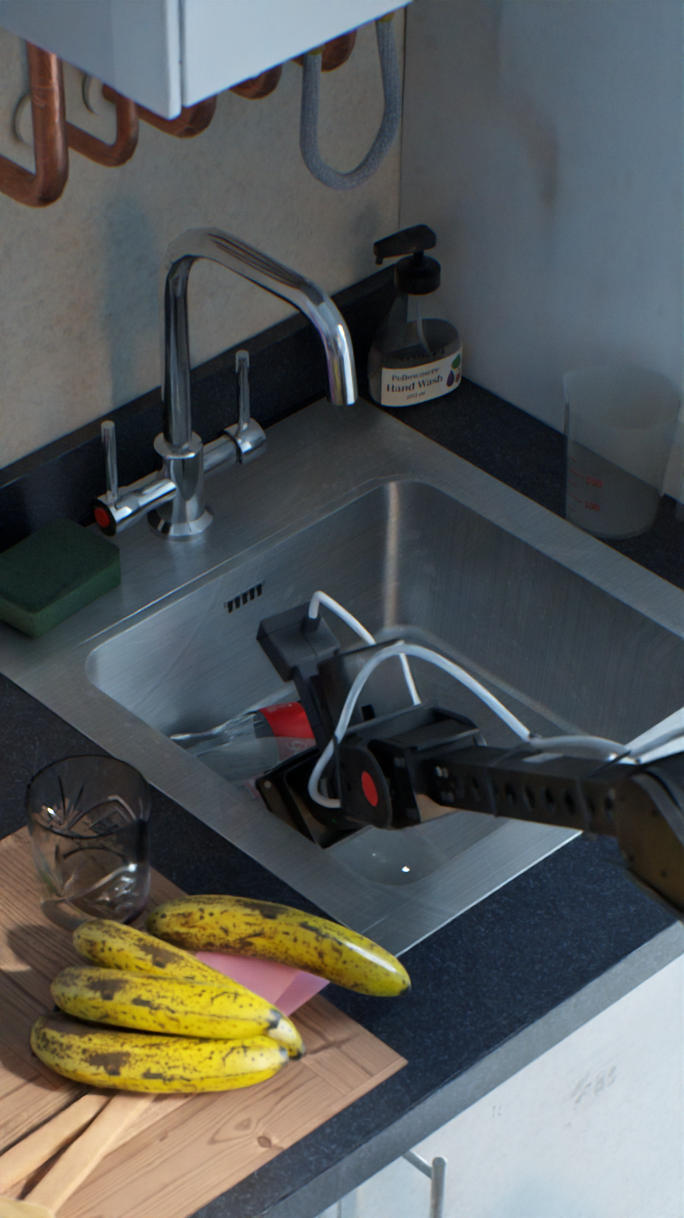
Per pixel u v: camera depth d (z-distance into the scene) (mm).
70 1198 1769
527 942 1917
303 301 1952
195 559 2198
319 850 1978
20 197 1922
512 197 2211
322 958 1834
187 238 2018
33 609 2116
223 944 1845
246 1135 1802
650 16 2009
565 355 2259
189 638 2199
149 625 2158
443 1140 1973
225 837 1988
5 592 2125
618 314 2190
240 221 2200
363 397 2342
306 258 2277
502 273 2265
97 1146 1778
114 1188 1774
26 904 1945
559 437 2301
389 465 2276
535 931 1924
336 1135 1804
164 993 1757
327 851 2039
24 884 1958
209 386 2251
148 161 2097
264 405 2310
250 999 1750
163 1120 1811
